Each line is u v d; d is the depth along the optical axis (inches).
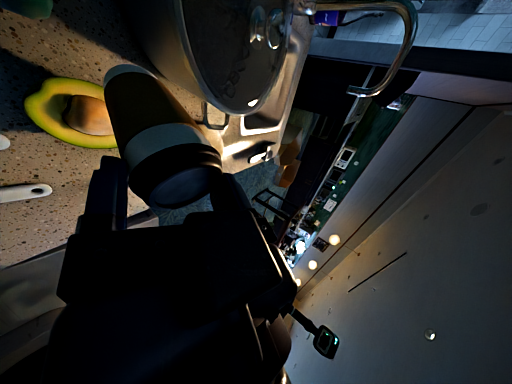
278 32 6.20
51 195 7.96
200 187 4.88
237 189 4.92
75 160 8.01
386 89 64.70
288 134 98.06
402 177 134.61
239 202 4.62
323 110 81.21
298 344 182.05
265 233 3.94
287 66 19.65
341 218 183.02
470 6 60.29
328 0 12.11
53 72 6.25
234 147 17.66
